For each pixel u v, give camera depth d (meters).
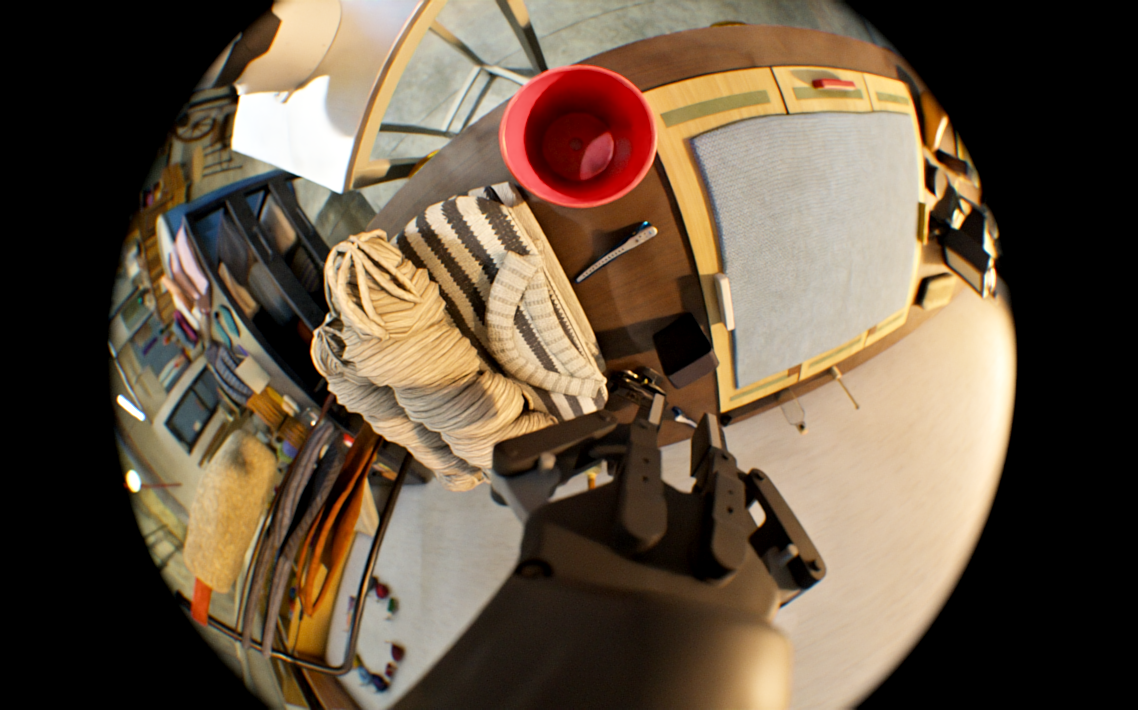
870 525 0.183
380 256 0.125
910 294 0.202
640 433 0.105
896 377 0.282
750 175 0.190
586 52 0.617
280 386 0.601
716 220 0.231
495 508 0.700
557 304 0.219
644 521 0.056
